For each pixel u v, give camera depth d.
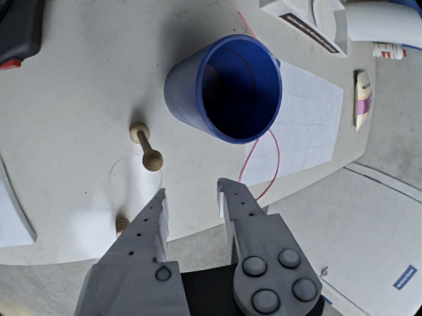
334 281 0.874
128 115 0.169
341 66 0.343
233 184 0.101
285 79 0.256
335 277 0.872
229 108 0.192
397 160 0.542
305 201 1.136
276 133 0.283
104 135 0.163
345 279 0.794
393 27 0.182
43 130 0.127
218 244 1.758
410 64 0.363
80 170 0.159
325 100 0.337
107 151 0.169
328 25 0.246
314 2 0.223
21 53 0.075
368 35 0.275
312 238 1.085
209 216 0.271
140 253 0.052
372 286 0.588
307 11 0.222
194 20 0.164
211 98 0.201
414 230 0.416
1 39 0.050
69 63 0.122
